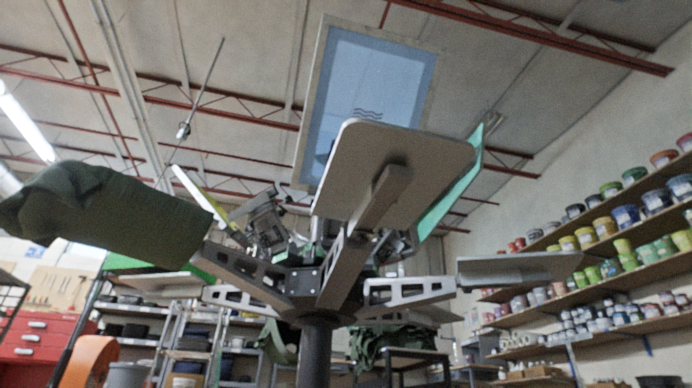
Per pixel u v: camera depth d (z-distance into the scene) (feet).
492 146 15.918
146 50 12.310
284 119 14.817
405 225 4.622
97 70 13.322
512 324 15.374
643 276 9.962
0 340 7.746
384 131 3.131
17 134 16.746
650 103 11.344
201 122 15.252
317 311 5.733
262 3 10.680
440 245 23.460
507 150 16.113
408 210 4.288
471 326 18.869
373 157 3.450
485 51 11.723
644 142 11.321
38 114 15.304
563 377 11.860
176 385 10.002
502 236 17.582
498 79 12.619
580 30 11.098
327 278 5.070
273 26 11.278
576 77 12.400
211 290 6.986
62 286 16.878
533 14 10.682
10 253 17.257
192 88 13.708
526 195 16.363
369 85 5.191
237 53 12.184
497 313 15.041
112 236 4.214
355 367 11.915
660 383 8.783
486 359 15.531
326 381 5.620
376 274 6.384
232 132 15.640
